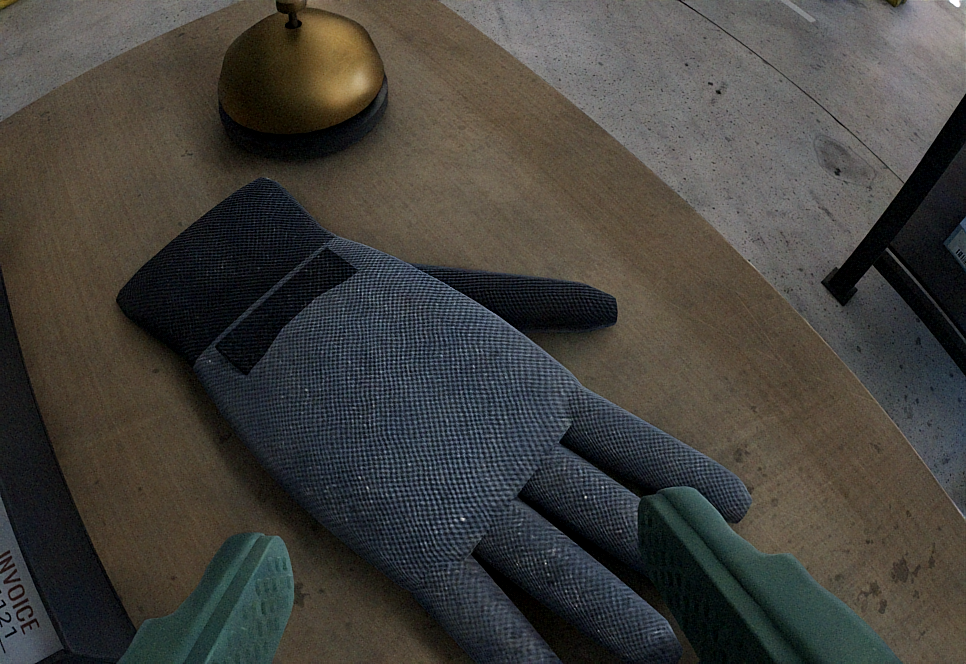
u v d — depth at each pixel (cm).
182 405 22.3
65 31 192.1
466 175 29.0
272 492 21.0
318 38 26.4
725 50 200.2
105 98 31.2
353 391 20.6
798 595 7.0
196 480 20.9
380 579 19.7
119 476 20.7
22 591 17.2
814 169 171.3
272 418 20.2
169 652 7.2
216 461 21.4
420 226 27.3
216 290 23.2
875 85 204.8
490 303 23.6
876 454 22.7
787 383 24.3
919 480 22.1
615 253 27.2
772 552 20.6
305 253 24.4
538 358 22.3
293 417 20.1
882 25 238.9
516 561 18.7
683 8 213.1
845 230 159.2
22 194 27.3
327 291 22.9
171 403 22.3
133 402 22.2
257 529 20.2
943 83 219.4
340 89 26.8
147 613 18.2
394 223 27.3
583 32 196.4
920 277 126.2
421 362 21.3
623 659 17.7
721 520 9.9
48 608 12.7
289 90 26.0
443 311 22.7
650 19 205.6
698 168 165.8
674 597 9.6
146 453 21.2
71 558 16.3
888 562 20.2
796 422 23.4
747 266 27.4
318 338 21.7
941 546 20.4
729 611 7.4
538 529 19.2
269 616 10.1
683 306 26.0
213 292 23.2
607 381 24.0
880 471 22.3
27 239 25.9
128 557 19.2
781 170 169.2
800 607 6.7
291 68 25.9
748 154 171.2
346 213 27.4
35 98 171.0
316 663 18.0
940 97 211.5
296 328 21.9
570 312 23.9
